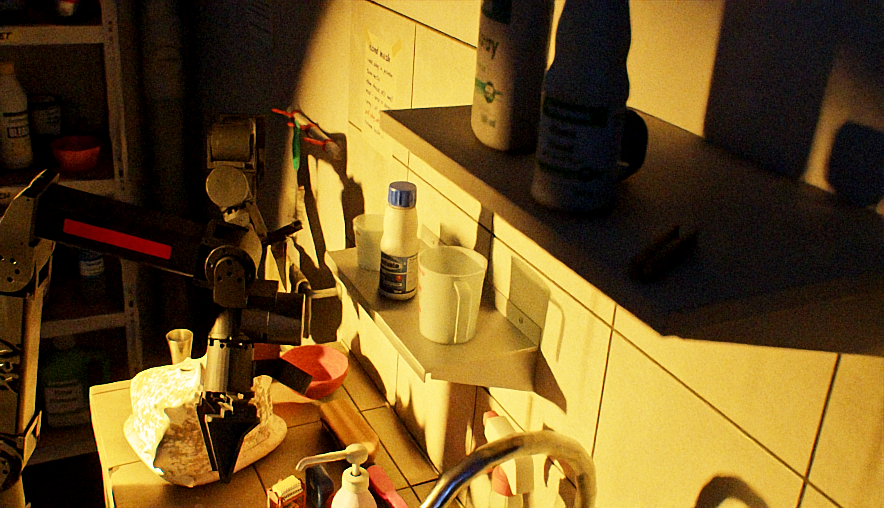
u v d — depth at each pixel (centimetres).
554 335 97.8
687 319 45.3
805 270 50.4
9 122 221.6
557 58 53.6
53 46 247.1
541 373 101.3
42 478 254.7
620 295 47.7
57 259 259.4
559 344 97.1
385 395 147.3
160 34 244.4
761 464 71.8
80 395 252.6
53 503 245.6
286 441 135.4
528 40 63.2
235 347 105.8
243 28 205.7
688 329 45.7
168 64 246.6
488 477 116.4
